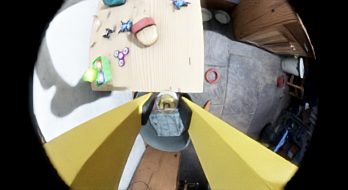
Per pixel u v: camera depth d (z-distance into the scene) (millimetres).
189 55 259
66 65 167
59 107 133
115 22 237
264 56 701
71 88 215
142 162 793
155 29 212
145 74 290
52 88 93
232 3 454
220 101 938
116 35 255
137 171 658
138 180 548
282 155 773
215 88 905
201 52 252
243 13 420
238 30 601
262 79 791
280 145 1082
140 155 878
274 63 686
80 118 262
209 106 968
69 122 183
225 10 617
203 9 624
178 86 290
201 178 1583
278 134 989
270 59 689
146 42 224
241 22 507
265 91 823
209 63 838
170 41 252
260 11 223
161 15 225
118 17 230
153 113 972
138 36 219
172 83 290
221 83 881
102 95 450
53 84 98
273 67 707
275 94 803
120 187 354
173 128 976
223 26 694
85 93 312
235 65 806
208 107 938
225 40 744
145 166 745
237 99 907
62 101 156
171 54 264
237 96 897
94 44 270
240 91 876
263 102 869
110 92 528
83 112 289
